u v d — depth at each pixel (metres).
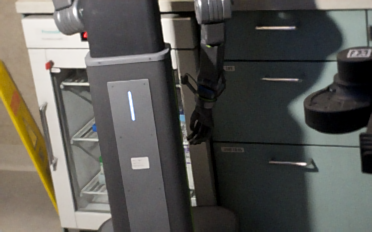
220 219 3.231
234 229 3.161
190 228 2.955
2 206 4.100
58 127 3.487
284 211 3.328
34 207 4.055
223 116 3.275
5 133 4.379
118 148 2.863
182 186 2.901
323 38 3.055
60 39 3.347
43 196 4.136
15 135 4.364
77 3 2.846
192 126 3.145
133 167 2.879
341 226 3.275
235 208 3.391
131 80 2.784
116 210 2.939
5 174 4.382
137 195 2.911
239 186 3.353
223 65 3.012
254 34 3.129
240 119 3.258
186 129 3.310
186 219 2.936
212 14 2.765
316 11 3.031
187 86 3.248
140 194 2.908
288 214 3.327
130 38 2.757
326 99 1.946
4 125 4.364
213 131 3.309
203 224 3.214
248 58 3.167
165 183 2.890
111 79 2.791
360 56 1.937
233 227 3.173
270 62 3.146
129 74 2.780
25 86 4.249
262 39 3.126
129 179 2.895
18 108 3.945
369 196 3.199
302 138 3.205
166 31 3.198
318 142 3.191
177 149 2.860
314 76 3.112
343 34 3.029
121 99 2.807
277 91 3.174
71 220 3.618
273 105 3.198
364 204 3.216
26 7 3.353
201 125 3.134
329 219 3.281
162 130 2.831
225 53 3.188
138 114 2.818
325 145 3.197
